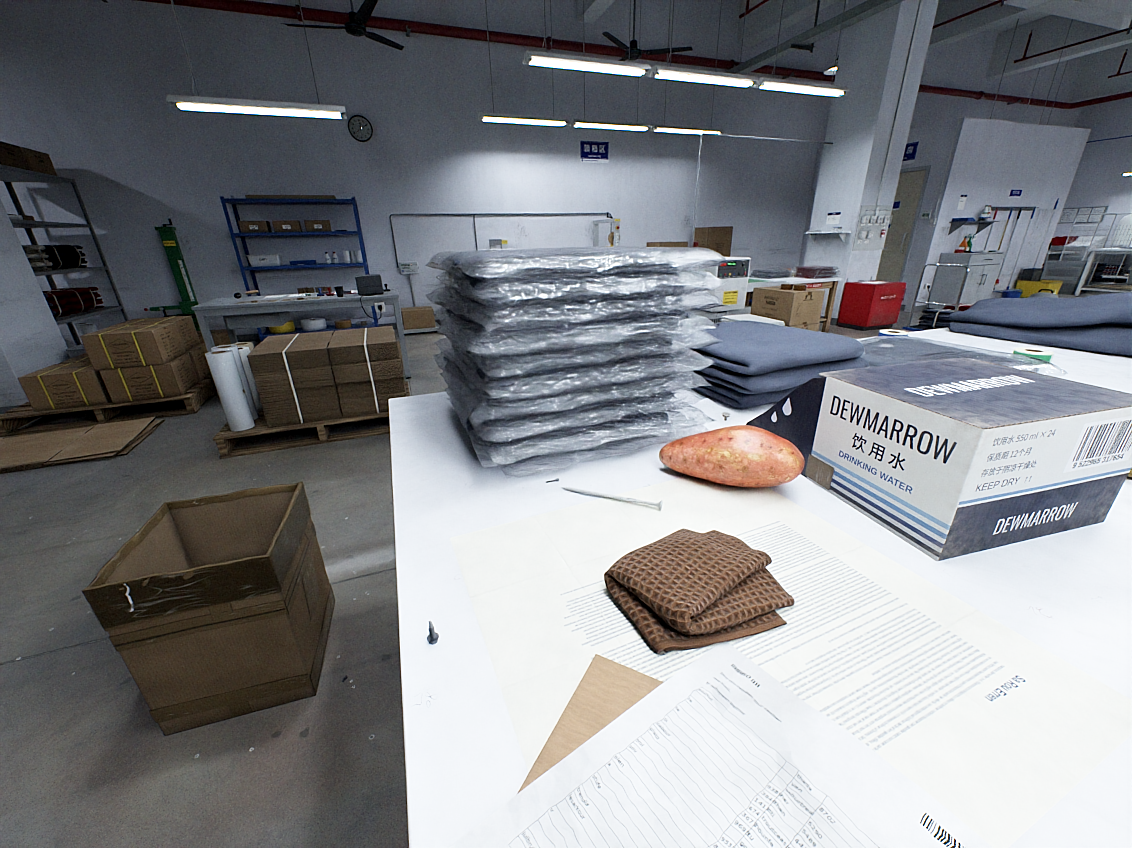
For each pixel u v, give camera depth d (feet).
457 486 2.260
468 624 1.445
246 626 3.972
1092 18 22.292
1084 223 35.868
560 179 23.479
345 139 19.783
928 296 24.457
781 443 2.034
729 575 1.463
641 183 25.040
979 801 0.966
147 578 3.565
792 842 0.891
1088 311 4.437
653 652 1.331
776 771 1.010
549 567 1.686
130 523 7.327
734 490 2.163
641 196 25.296
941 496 1.622
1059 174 24.737
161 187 18.245
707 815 0.940
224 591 3.791
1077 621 1.402
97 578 3.594
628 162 24.394
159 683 3.920
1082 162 35.458
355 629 5.208
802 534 1.836
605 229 25.231
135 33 16.558
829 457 2.097
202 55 17.355
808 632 1.385
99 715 4.316
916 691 1.200
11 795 3.698
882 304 19.831
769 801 0.956
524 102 21.691
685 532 1.748
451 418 3.130
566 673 1.273
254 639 4.037
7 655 4.983
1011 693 1.189
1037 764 1.030
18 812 3.584
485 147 21.774
